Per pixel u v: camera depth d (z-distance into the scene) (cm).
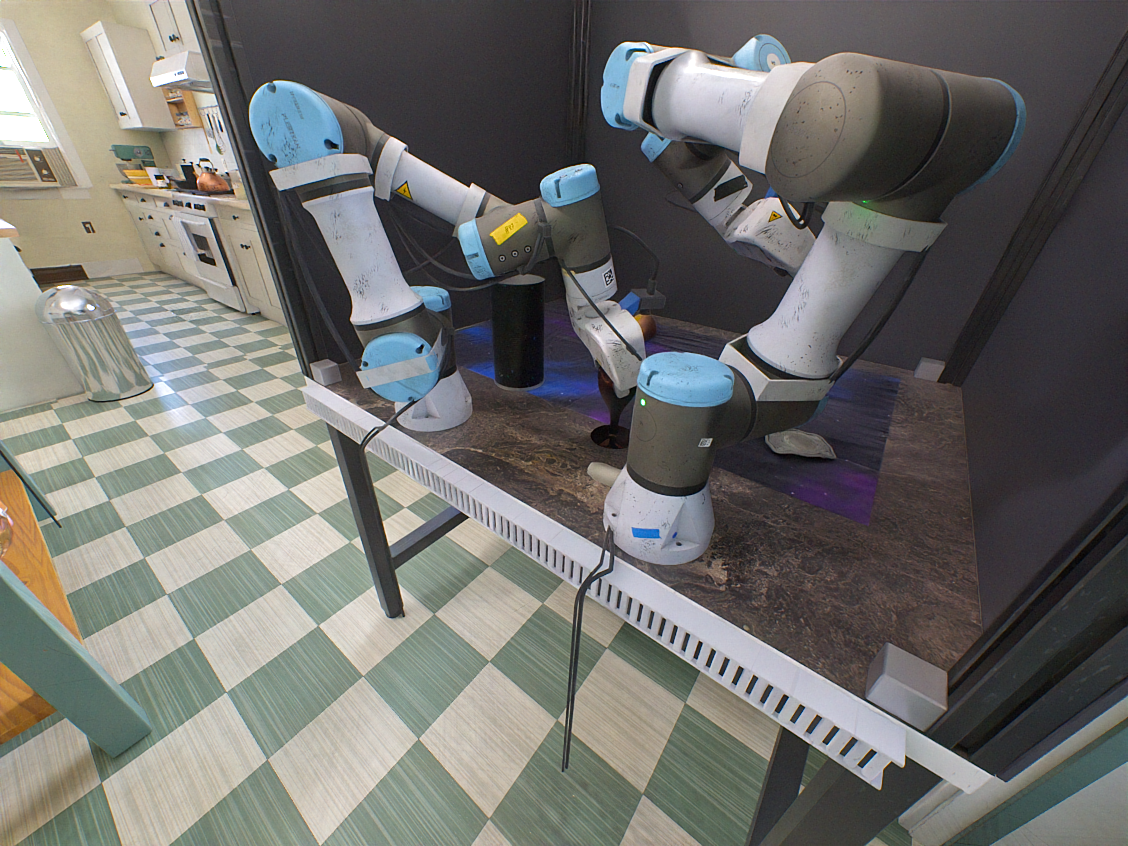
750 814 87.7
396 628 121.1
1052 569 25.9
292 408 229.9
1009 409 56.9
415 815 86.2
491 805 87.9
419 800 88.3
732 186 51.6
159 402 232.1
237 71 60.6
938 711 31.1
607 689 108.1
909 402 81.4
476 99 94.4
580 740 98.3
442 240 99.8
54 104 418.1
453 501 59.5
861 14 79.0
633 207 119.6
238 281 351.4
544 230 44.2
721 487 57.6
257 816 85.6
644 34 101.6
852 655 37.6
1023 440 48.7
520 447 64.9
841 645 38.4
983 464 57.5
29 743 95.6
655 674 111.7
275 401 236.3
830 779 42.7
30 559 111.8
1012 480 47.1
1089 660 24.3
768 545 48.7
